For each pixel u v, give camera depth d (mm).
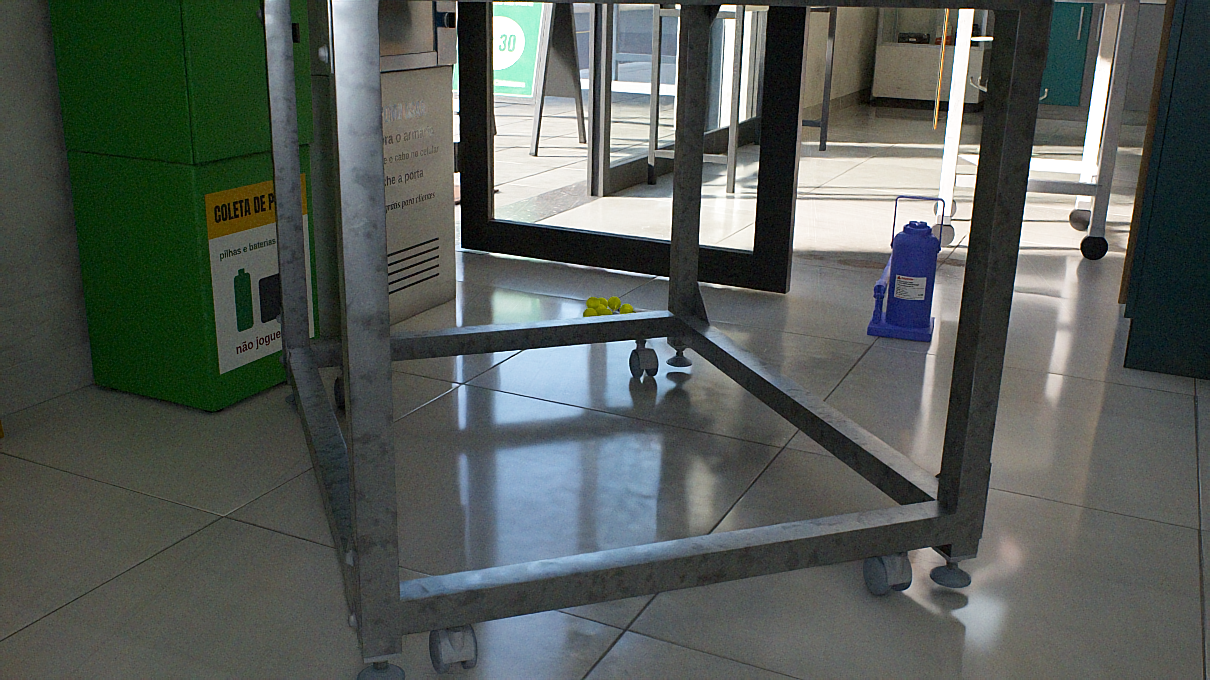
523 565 1219
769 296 2688
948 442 1362
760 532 1304
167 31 1715
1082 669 1255
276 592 1372
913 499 1441
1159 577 1454
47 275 1911
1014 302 2687
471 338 1997
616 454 1791
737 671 1238
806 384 2116
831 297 2692
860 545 1324
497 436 1847
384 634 1150
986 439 1341
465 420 1909
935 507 1375
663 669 1238
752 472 1739
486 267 2889
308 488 1648
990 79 1236
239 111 1822
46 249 1901
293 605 1345
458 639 1195
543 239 2927
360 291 1037
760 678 1226
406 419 1907
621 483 1690
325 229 2241
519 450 1796
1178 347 2193
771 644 1290
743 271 2712
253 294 1932
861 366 2219
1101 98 3349
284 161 1803
